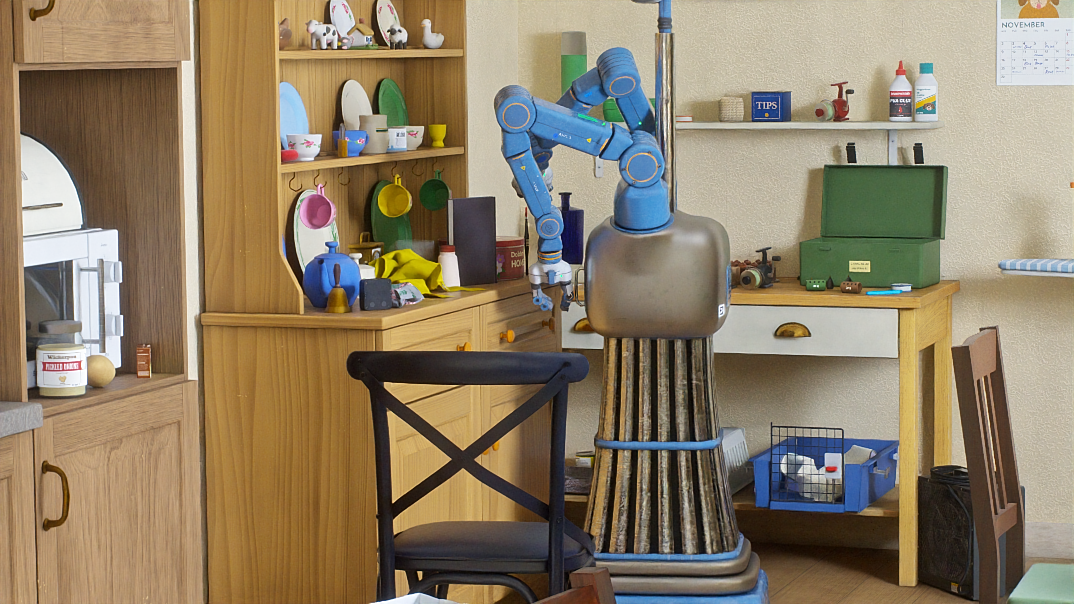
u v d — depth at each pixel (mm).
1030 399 7879
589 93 6710
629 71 6667
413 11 7347
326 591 6253
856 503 7509
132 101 5006
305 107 6770
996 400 5415
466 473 6691
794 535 8136
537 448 7158
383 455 5594
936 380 7894
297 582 6276
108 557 4724
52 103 5062
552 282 6709
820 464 8009
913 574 7476
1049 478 7881
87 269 4857
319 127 6852
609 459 6751
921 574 7521
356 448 6196
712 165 8134
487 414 6797
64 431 4568
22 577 4448
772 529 8157
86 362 4785
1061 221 7803
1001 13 7802
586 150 6578
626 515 6736
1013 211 7846
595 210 8269
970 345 5081
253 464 6286
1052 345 7843
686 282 6650
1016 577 5435
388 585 5621
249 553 6310
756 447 8166
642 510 6731
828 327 7478
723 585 6673
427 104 7357
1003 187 7850
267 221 6236
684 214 6881
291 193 6703
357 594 6227
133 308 5043
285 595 6289
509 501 6965
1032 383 7872
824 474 7525
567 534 5609
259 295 6259
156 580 4894
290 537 6271
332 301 6257
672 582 6682
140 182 5015
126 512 4782
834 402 8074
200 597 5059
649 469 6730
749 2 8052
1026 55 7789
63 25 4536
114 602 4748
